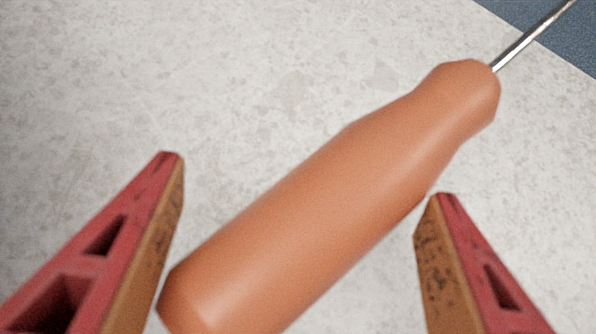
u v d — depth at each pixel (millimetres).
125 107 183
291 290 81
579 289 190
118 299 61
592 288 191
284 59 204
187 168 179
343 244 84
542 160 209
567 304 187
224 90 193
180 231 170
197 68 195
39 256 159
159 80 190
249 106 193
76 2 196
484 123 102
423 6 228
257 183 182
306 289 82
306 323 167
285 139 191
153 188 80
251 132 189
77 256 65
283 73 201
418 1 229
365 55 212
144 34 196
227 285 78
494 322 67
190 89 191
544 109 219
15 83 179
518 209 198
